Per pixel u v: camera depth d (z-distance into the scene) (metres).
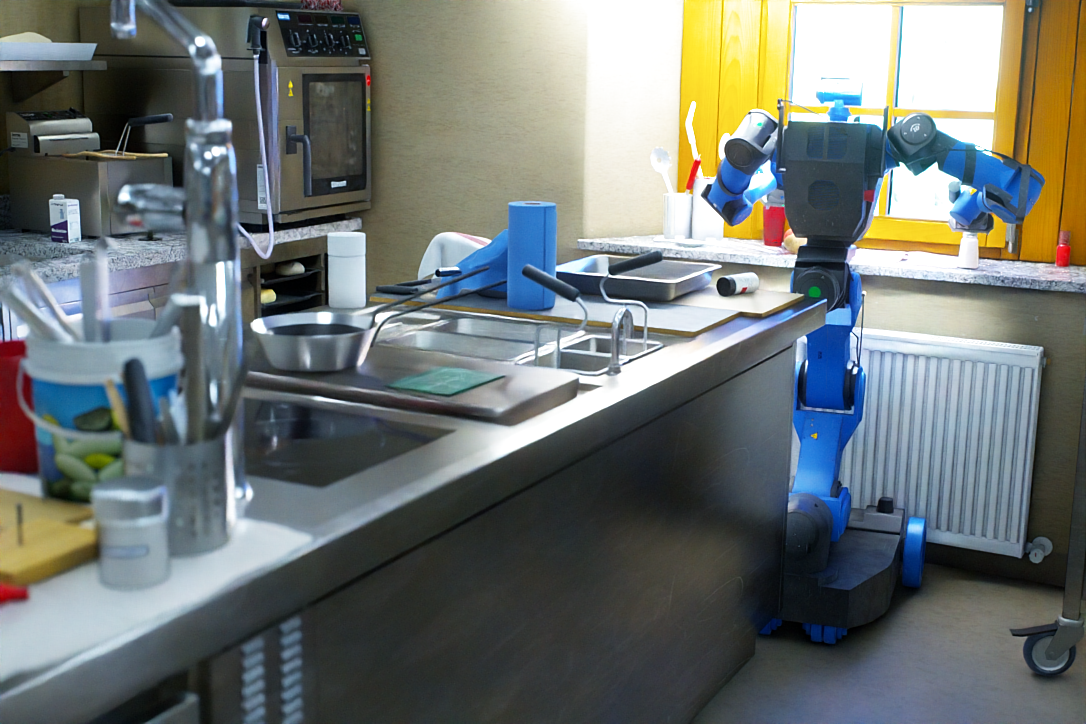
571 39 4.568
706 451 3.024
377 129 4.967
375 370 2.582
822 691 3.444
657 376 2.674
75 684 1.407
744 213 4.045
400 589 2.000
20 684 1.350
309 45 4.616
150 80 4.673
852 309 3.835
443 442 2.202
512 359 2.834
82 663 1.412
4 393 1.966
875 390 4.209
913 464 4.196
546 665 2.447
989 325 4.121
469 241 3.685
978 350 4.053
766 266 4.401
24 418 1.979
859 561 3.839
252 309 4.648
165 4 1.958
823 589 3.654
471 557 2.170
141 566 1.581
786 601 3.692
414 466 2.073
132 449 1.665
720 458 3.106
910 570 4.040
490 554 2.223
